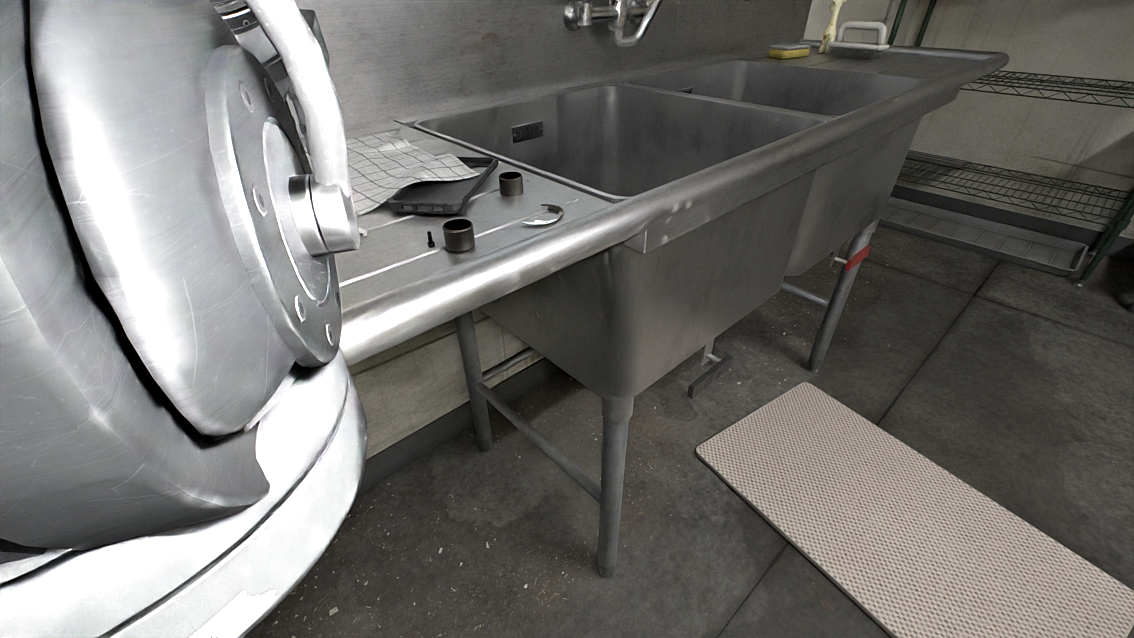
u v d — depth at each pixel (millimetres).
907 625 972
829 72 1266
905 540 1116
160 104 57
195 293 58
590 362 720
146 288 53
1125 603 999
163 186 55
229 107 66
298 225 86
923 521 1155
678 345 766
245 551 85
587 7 984
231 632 88
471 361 1159
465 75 922
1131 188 2115
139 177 53
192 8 71
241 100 72
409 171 609
